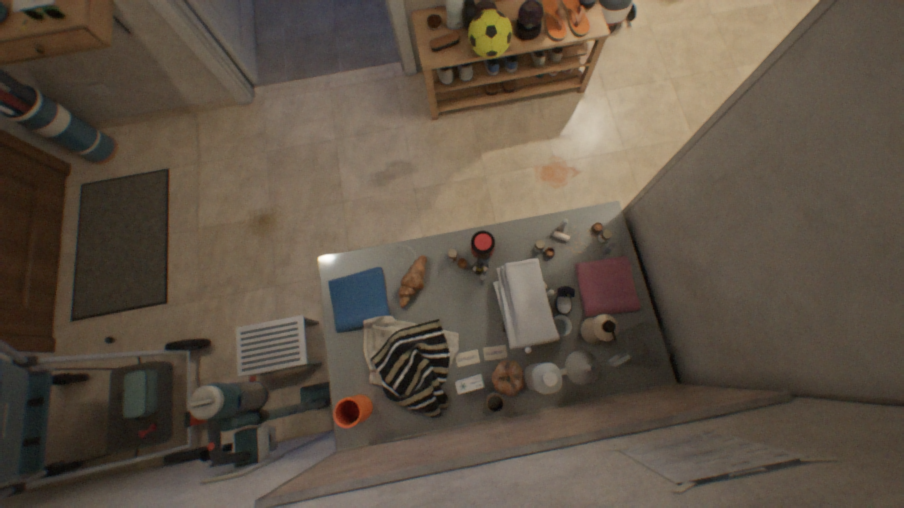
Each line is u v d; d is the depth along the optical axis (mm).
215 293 2168
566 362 1159
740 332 880
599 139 2359
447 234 1279
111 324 2137
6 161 2054
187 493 1009
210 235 2258
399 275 1247
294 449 1494
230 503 799
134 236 2261
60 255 2249
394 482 709
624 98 2429
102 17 1672
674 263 1092
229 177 2353
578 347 1176
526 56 2230
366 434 1126
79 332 2129
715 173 864
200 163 2383
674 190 1028
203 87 2306
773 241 743
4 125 2077
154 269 2205
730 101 786
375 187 2312
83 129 2206
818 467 421
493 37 1826
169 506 889
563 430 795
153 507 914
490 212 2254
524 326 1113
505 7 2069
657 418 726
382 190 2306
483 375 1161
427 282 1239
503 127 2397
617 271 1222
